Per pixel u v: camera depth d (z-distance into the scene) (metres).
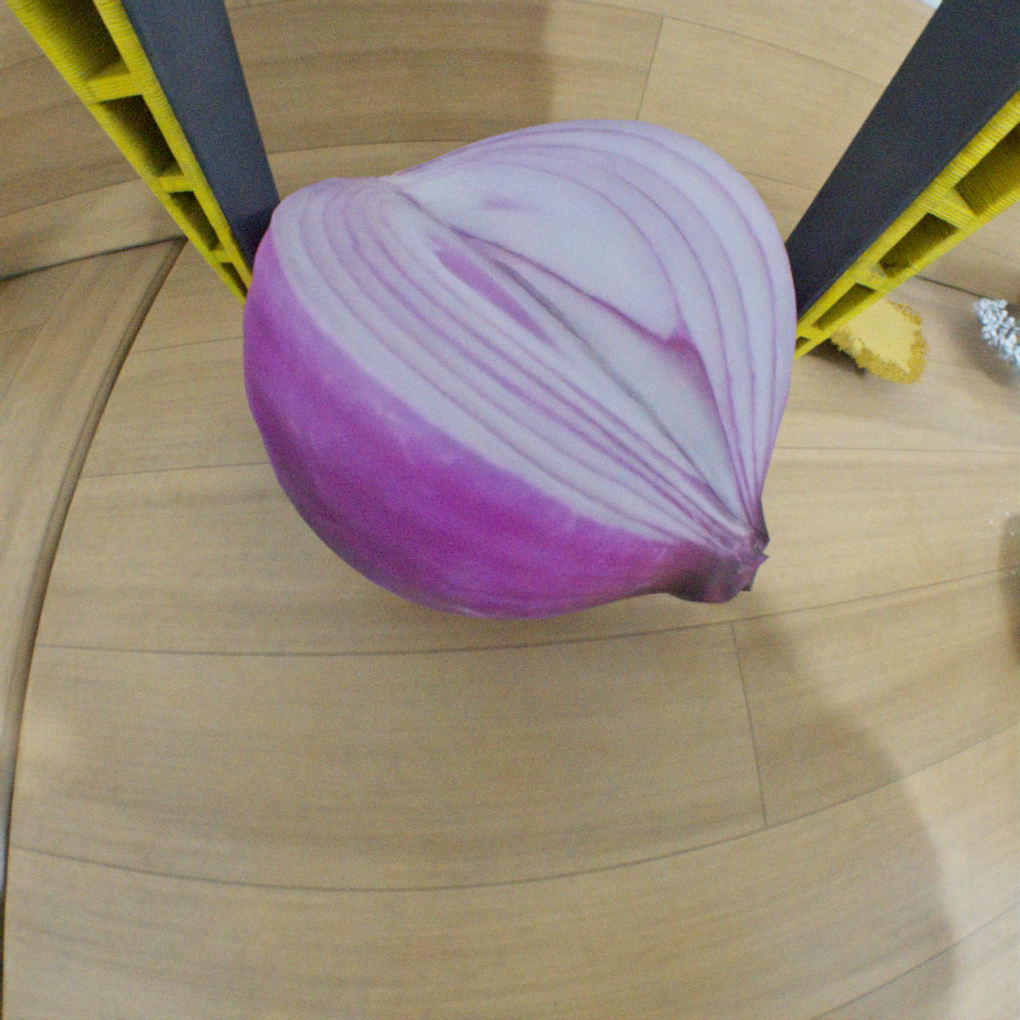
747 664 0.078
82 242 0.114
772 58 0.086
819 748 0.071
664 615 0.081
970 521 0.097
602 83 0.097
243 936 0.052
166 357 0.101
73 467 0.087
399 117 0.102
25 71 0.065
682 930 0.057
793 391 0.110
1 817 0.054
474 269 0.051
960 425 0.113
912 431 0.109
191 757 0.064
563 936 0.057
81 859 0.053
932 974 0.050
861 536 0.092
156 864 0.055
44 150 0.084
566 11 0.079
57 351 0.101
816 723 0.073
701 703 0.074
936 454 0.106
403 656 0.075
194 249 0.122
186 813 0.060
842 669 0.078
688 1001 0.051
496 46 0.087
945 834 0.062
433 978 0.052
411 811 0.064
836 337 0.102
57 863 0.052
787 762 0.070
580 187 0.052
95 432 0.093
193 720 0.067
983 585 0.088
